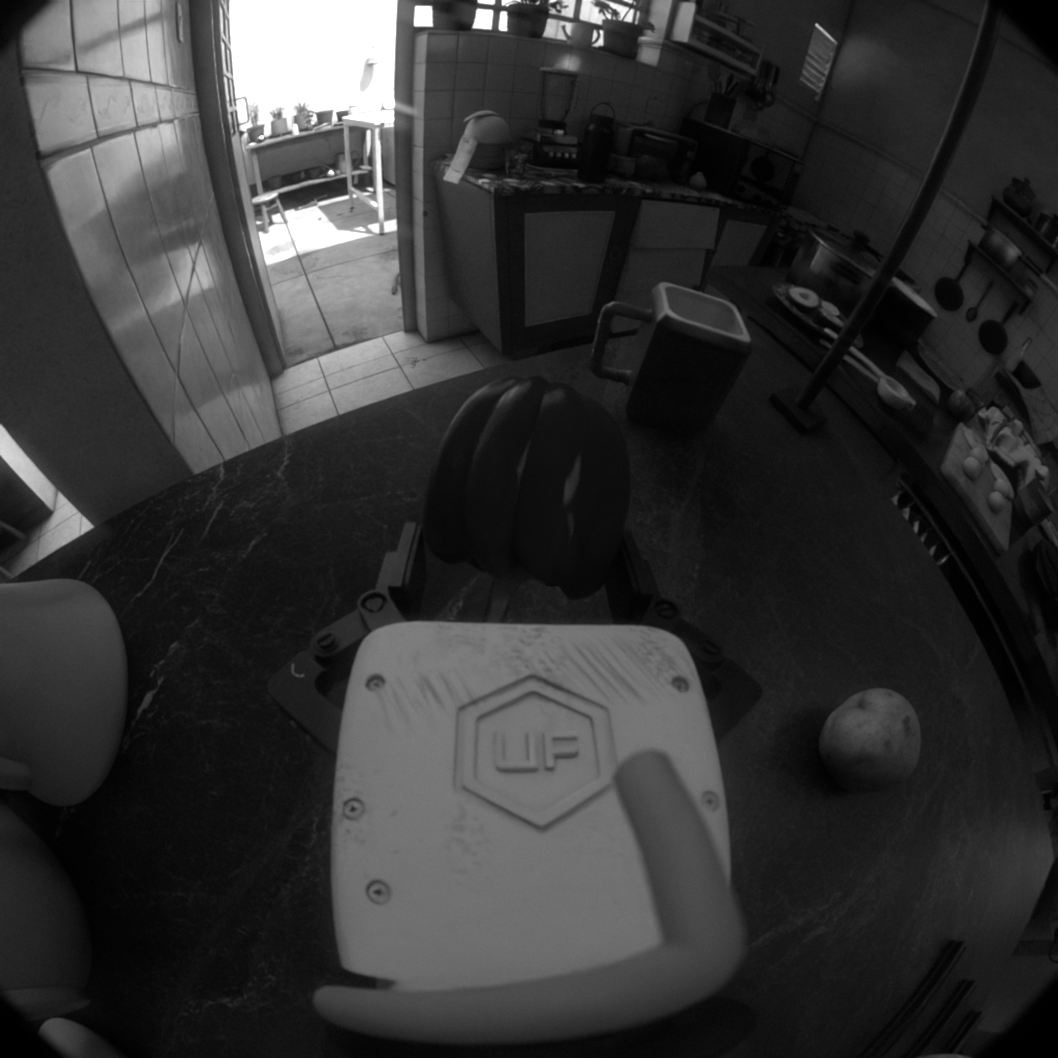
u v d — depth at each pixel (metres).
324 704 0.117
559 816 0.079
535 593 0.284
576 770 0.089
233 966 0.121
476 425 0.159
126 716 0.194
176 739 0.197
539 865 0.069
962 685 0.262
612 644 0.119
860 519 0.356
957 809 0.193
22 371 0.167
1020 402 0.940
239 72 1.651
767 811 0.212
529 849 0.072
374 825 0.074
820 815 0.208
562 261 1.250
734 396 0.426
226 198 0.929
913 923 0.139
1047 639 0.330
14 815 0.089
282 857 0.174
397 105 0.963
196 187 0.606
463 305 1.562
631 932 0.058
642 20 0.827
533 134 1.039
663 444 0.370
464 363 1.754
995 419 0.558
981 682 0.263
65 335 0.182
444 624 0.121
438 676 0.107
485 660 0.112
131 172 0.232
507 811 0.080
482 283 1.303
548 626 0.123
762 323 0.678
